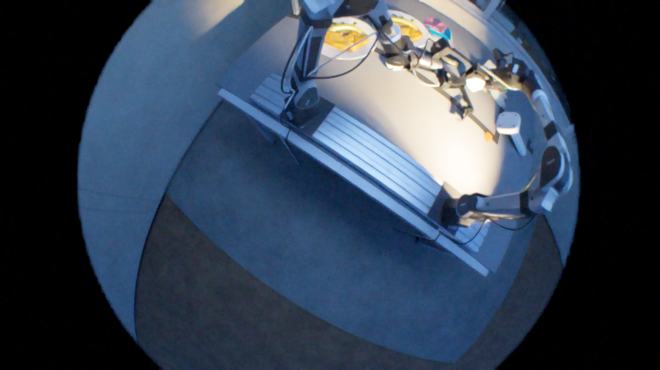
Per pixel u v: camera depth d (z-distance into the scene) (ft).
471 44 2.346
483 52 2.334
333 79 2.180
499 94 2.137
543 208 0.639
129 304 3.641
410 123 2.110
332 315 4.276
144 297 4.208
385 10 0.836
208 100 4.509
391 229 4.565
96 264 1.901
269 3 3.759
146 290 4.265
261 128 3.783
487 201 1.198
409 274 4.412
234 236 4.530
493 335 4.007
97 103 1.301
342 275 4.422
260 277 4.401
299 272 4.429
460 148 2.077
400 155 1.929
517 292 4.245
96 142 1.685
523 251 4.394
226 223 4.570
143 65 2.070
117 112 2.028
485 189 2.012
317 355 4.161
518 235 4.482
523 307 4.081
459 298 4.277
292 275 4.417
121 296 3.137
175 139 4.160
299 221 4.590
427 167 2.044
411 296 4.329
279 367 4.064
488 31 2.109
